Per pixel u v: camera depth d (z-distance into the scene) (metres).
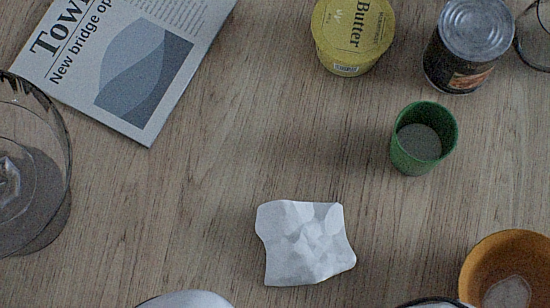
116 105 1.129
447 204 1.110
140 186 1.112
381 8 1.092
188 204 1.107
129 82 1.137
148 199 1.108
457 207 1.109
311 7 1.173
